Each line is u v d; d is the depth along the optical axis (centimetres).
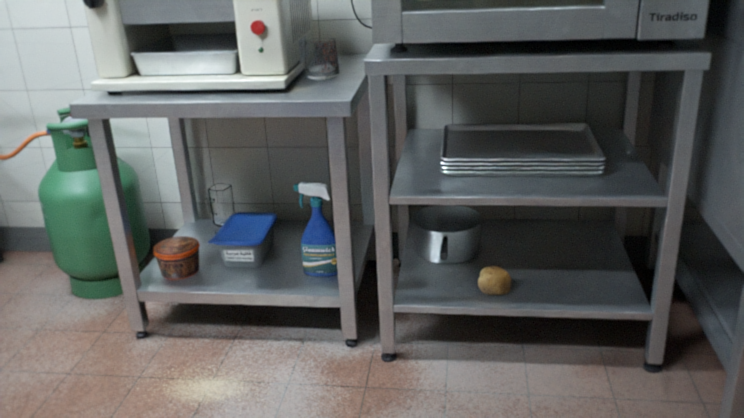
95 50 176.9
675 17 142.3
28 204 251.7
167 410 172.5
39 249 258.7
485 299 180.7
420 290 186.4
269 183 235.8
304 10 189.8
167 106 169.4
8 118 239.2
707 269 187.5
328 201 235.6
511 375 178.8
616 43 158.3
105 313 216.2
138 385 182.2
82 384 183.7
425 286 188.2
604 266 193.7
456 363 184.5
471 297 181.9
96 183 210.7
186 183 231.5
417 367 183.7
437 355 188.2
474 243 199.7
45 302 224.2
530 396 170.9
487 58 151.0
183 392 178.7
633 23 143.8
